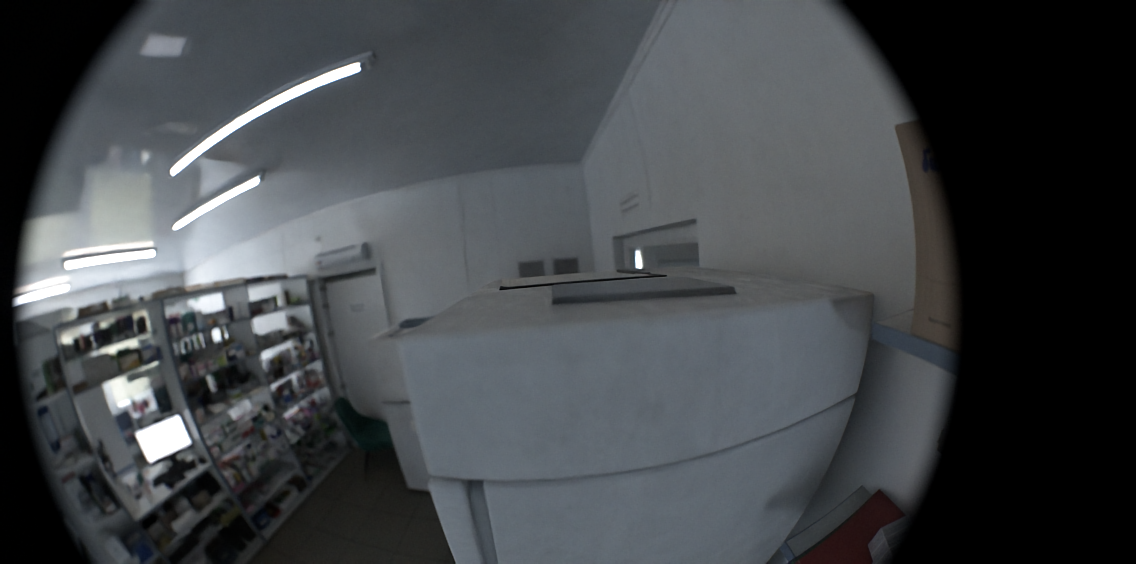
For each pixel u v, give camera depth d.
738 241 0.518
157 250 1.620
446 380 0.224
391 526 1.825
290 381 2.564
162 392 1.111
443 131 1.397
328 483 2.306
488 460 0.235
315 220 2.568
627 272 0.570
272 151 1.079
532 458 0.228
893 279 0.101
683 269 0.612
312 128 1.016
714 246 0.633
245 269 2.846
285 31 0.388
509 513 0.246
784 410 0.183
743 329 0.180
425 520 1.910
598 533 0.239
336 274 2.723
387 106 1.021
